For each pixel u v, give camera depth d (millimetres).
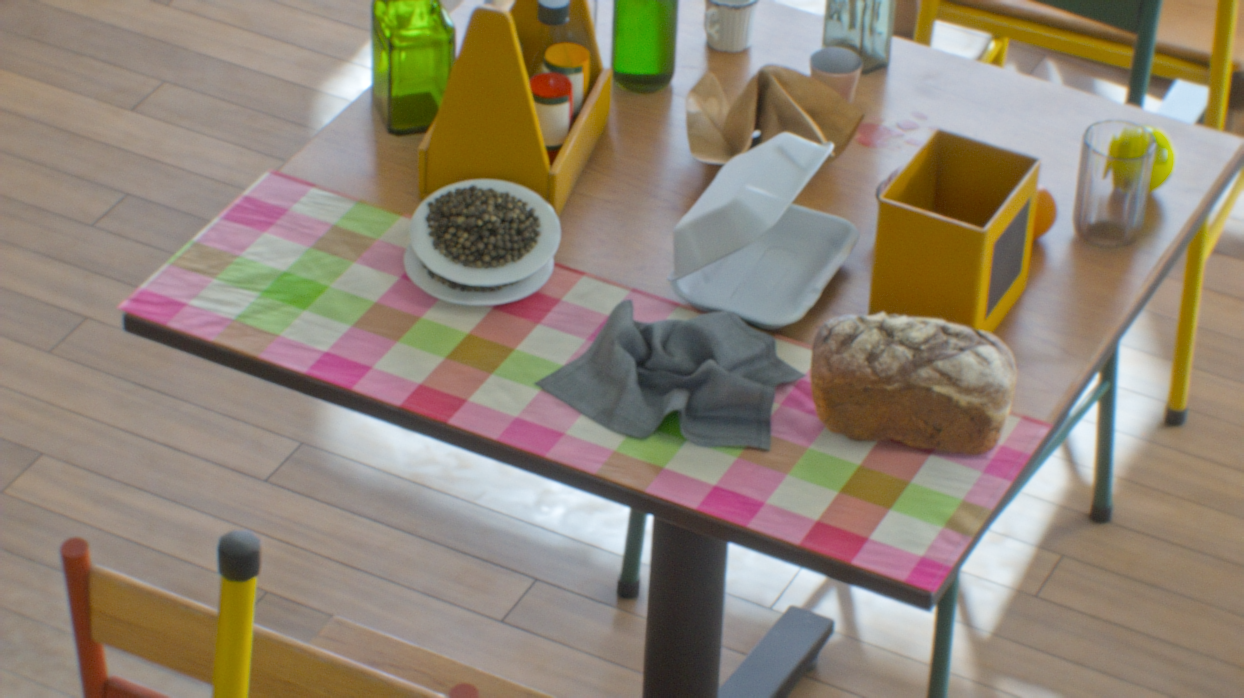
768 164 3233
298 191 3370
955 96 3545
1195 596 4141
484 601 4089
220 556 2230
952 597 3864
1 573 4097
